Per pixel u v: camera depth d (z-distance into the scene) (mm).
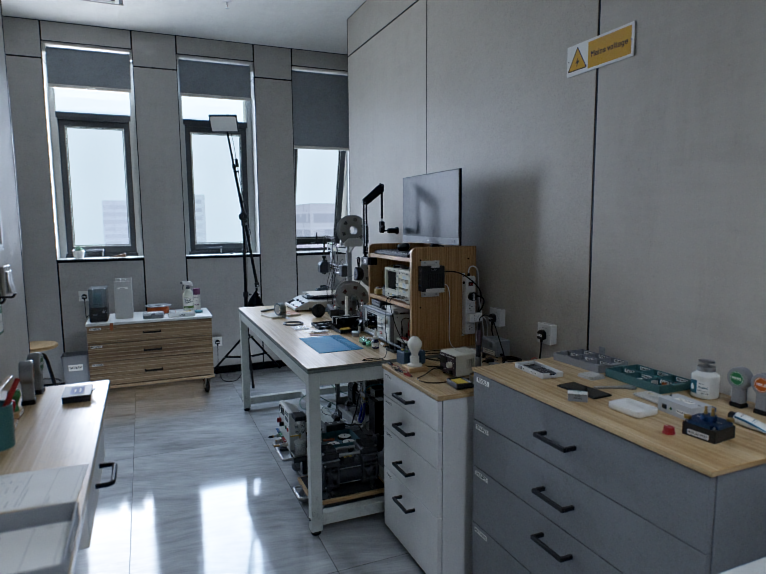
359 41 4133
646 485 1271
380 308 2942
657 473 1242
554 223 2284
